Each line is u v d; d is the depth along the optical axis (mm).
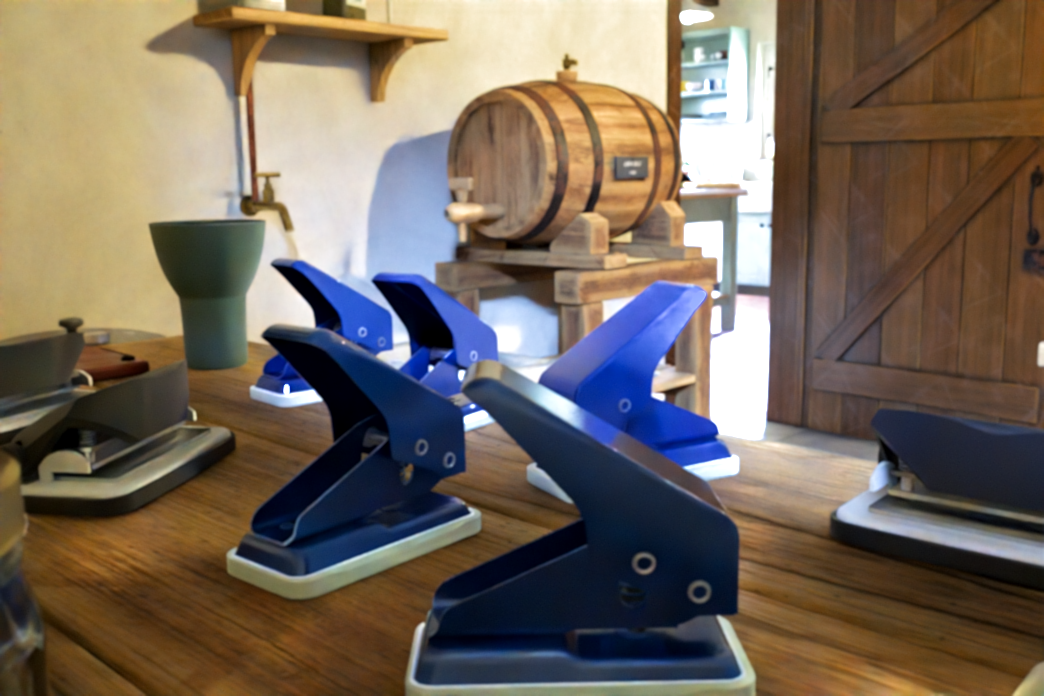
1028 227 3417
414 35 2331
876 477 449
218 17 2047
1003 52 3405
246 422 671
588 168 2330
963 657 343
